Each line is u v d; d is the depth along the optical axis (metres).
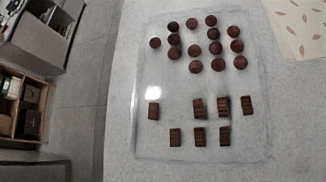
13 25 1.108
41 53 1.504
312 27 0.258
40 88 1.844
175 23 0.352
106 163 0.338
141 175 0.306
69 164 1.460
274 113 0.257
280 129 0.246
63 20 1.971
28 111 1.512
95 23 1.978
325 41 0.240
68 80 1.828
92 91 1.629
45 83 1.733
